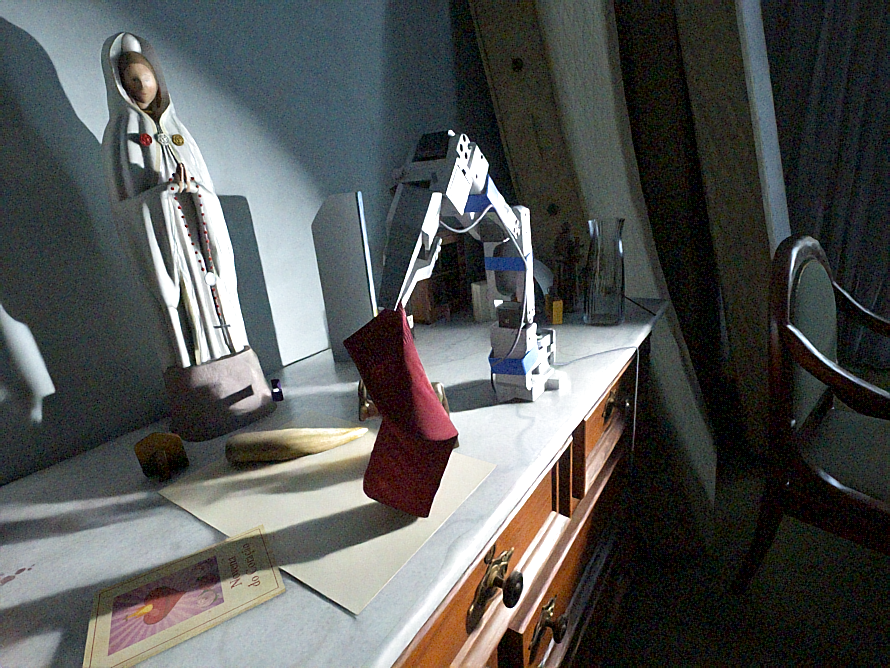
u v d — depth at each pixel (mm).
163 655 316
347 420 625
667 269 1936
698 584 1284
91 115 583
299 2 803
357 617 332
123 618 344
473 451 527
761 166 1501
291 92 811
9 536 450
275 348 846
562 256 986
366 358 372
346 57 901
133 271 559
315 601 348
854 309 1268
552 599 727
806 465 1037
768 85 1973
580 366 737
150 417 683
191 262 576
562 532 672
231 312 622
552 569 670
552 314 955
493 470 489
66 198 572
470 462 505
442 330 983
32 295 556
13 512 487
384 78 991
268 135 785
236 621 337
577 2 1214
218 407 609
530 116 1120
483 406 632
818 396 1166
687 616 1195
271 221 809
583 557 866
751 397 1718
